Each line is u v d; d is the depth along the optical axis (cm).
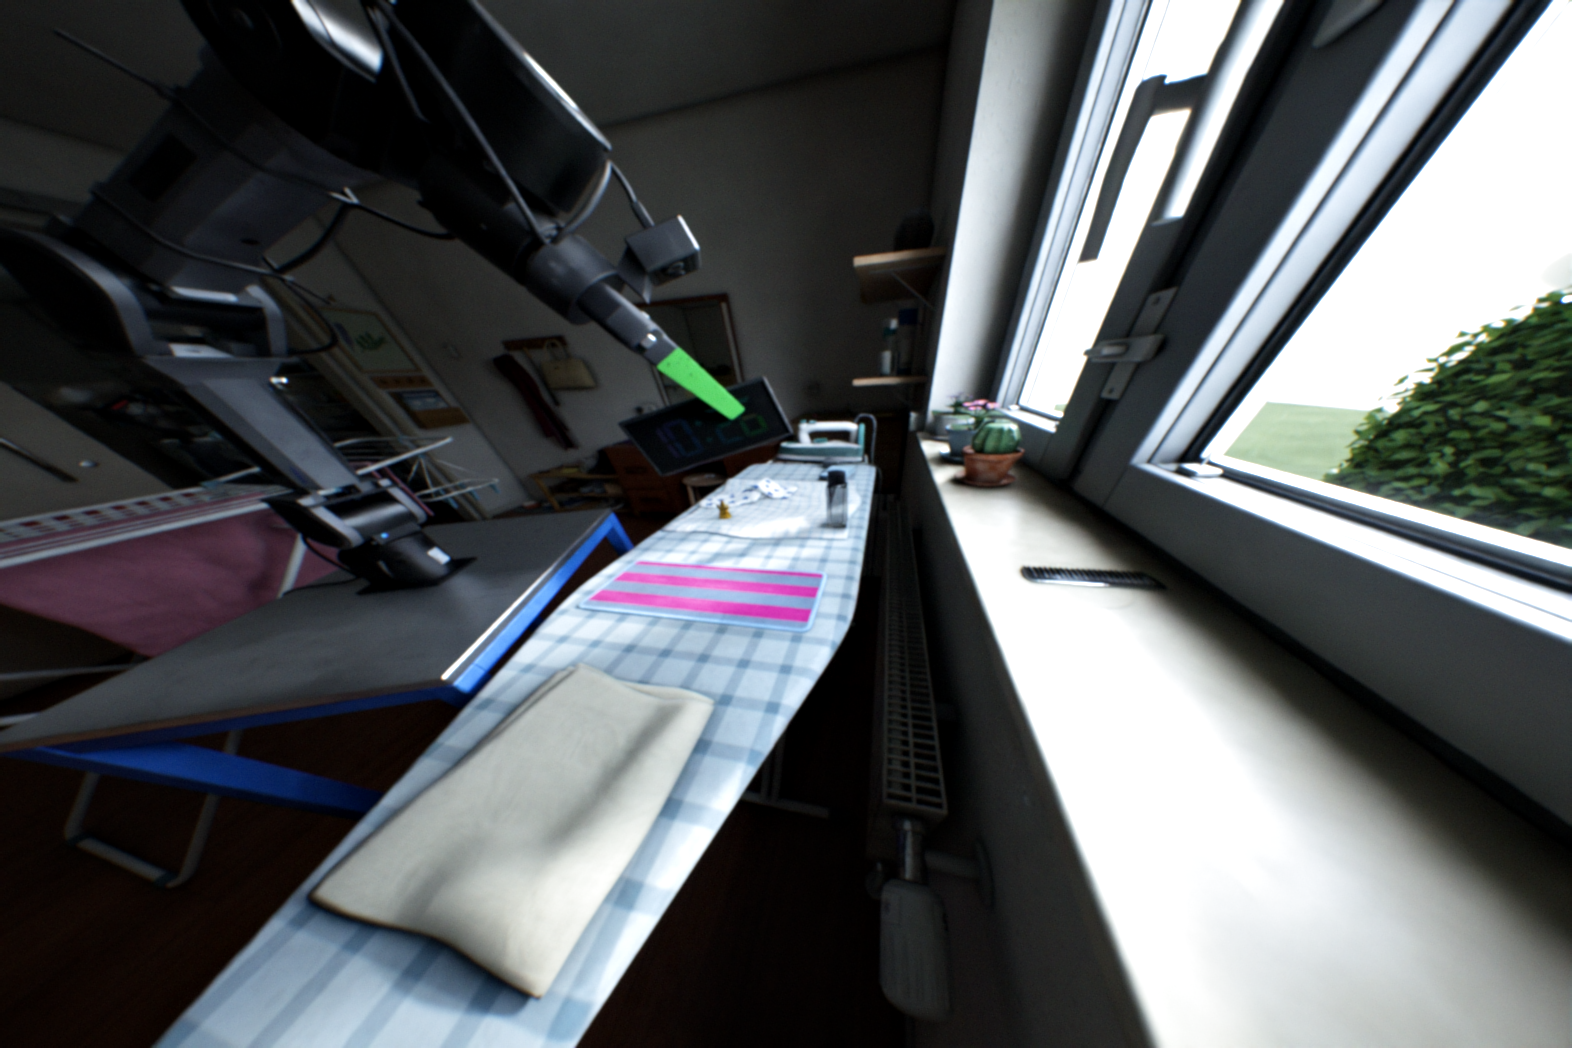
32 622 124.8
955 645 42.8
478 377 229.9
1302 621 18.8
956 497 46.8
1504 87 15.3
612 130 138.1
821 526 57.6
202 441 298.2
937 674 52.4
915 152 127.0
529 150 17.2
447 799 21.2
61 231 21.3
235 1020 14.6
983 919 27.2
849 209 140.7
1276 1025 9.2
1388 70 17.5
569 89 119.2
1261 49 23.4
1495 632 13.0
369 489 40.3
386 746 98.8
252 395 31.0
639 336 21.8
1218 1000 9.6
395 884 17.9
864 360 178.0
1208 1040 9.1
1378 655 15.9
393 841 19.4
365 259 191.2
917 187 132.9
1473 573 15.0
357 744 99.9
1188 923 11.0
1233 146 26.0
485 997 14.9
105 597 67.9
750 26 101.3
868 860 70.3
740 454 185.3
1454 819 13.0
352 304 195.8
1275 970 10.1
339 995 15.1
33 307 305.6
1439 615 14.3
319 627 37.8
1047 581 27.8
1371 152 19.2
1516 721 12.4
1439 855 12.1
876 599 149.4
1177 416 29.8
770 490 73.4
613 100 124.9
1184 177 22.5
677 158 140.0
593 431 242.3
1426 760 14.8
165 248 21.6
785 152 133.2
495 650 36.1
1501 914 10.8
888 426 173.3
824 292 161.4
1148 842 12.8
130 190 19.6
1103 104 47.2
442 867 18.3
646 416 28.4
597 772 22.4
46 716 28.6
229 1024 14.6
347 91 15.8
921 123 122.1
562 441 248.8
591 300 21.4
